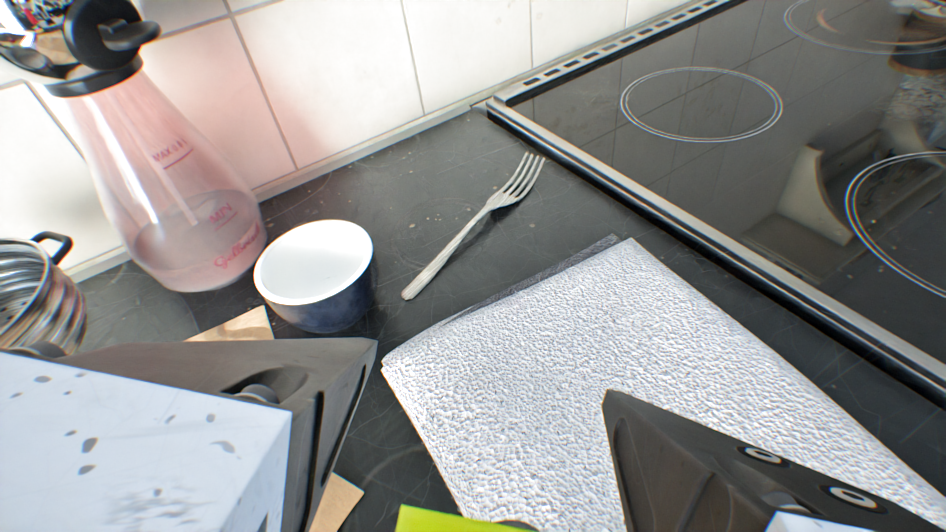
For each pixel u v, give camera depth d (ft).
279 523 0.207
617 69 1.957
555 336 1.104
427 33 1.732
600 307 1.140
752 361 0.999
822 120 1.567
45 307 1.029
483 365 1.067
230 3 1.374
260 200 1.715
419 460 1.019
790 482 0.254
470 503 0.901
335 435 0.314
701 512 0.248
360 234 1.238
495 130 1.851
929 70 1.688
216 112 1.507
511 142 1.783
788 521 0.190
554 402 0.999
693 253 1.316
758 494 0.251
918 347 1.004
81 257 1.526
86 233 1.497
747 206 1.342
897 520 0.230
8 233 1.390
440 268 1.376
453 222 1.519
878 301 1.089
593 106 1.789
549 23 1.985
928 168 1.359
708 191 1.402
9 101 1.238
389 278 1.388
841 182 1.362
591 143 1.632
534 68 2.072
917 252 1.168
